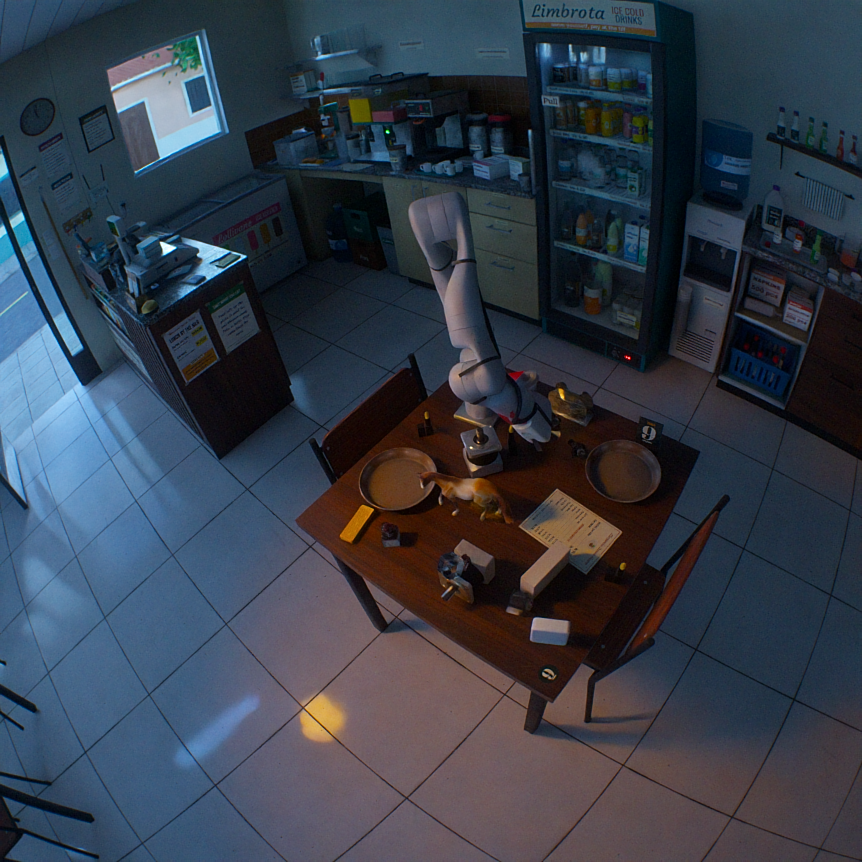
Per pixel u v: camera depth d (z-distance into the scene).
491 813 1.268
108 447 2.798
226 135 3.422
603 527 1.179
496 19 2.264
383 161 2.990
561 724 1.472
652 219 1.977
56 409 3.238
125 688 1.656
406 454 1.413
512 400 0.993
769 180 1.903
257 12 2.923
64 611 1.939
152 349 2.170
